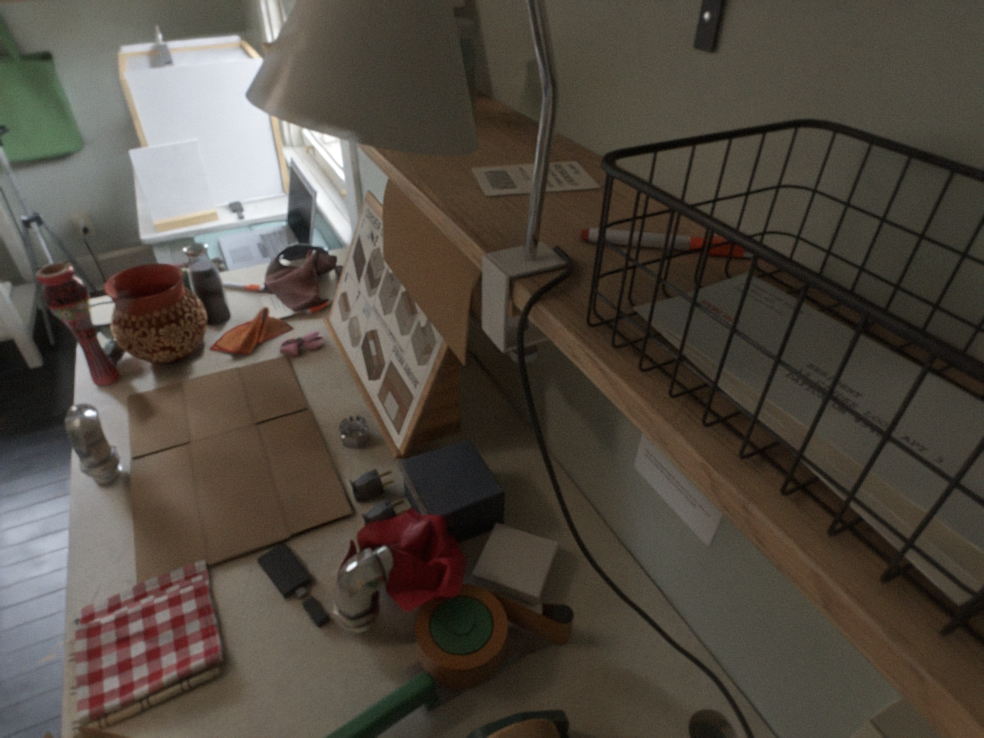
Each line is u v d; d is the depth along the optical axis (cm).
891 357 36.4
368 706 68.6
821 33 41.0
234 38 225.2
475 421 105.5
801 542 27.0
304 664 72.3
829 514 28.2
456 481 84.9
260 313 123.5
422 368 93.4
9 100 251.0
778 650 62.5
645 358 37.6
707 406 31.2
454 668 66.6
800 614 58.2
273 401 108.2
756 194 49.6
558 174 61.4
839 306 42.5
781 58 44.2
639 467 77.0
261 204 217.5
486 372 116.9
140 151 185.3
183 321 111.7
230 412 105.9
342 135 30.0
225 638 74.7
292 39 30.4
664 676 71.3
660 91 56.0
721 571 67.7
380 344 106.2
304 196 177.5
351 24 29.3
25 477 216.1
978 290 36.7
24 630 171.0
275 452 98.4
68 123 264.3
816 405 33.0
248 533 86.0
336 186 211.9
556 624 71.3
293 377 113.5
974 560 25.4
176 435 101.3
